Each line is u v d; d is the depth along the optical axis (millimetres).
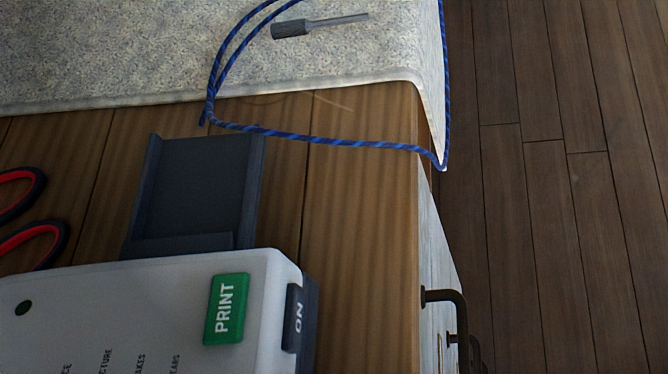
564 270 1243
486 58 1506
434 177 1350
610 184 1333
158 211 384
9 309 307
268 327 300
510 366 1155
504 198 1322
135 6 504
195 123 452
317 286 376
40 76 471
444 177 1350
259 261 314
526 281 1233
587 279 1232
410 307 382
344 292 388
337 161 434
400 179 426
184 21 495
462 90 1461
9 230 414
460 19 1570
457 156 1374
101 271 314
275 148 440
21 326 302
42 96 462
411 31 486
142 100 458
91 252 405
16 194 427
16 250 407
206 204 385
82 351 295
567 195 1323
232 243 356
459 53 1516
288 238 406
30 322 303
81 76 470
